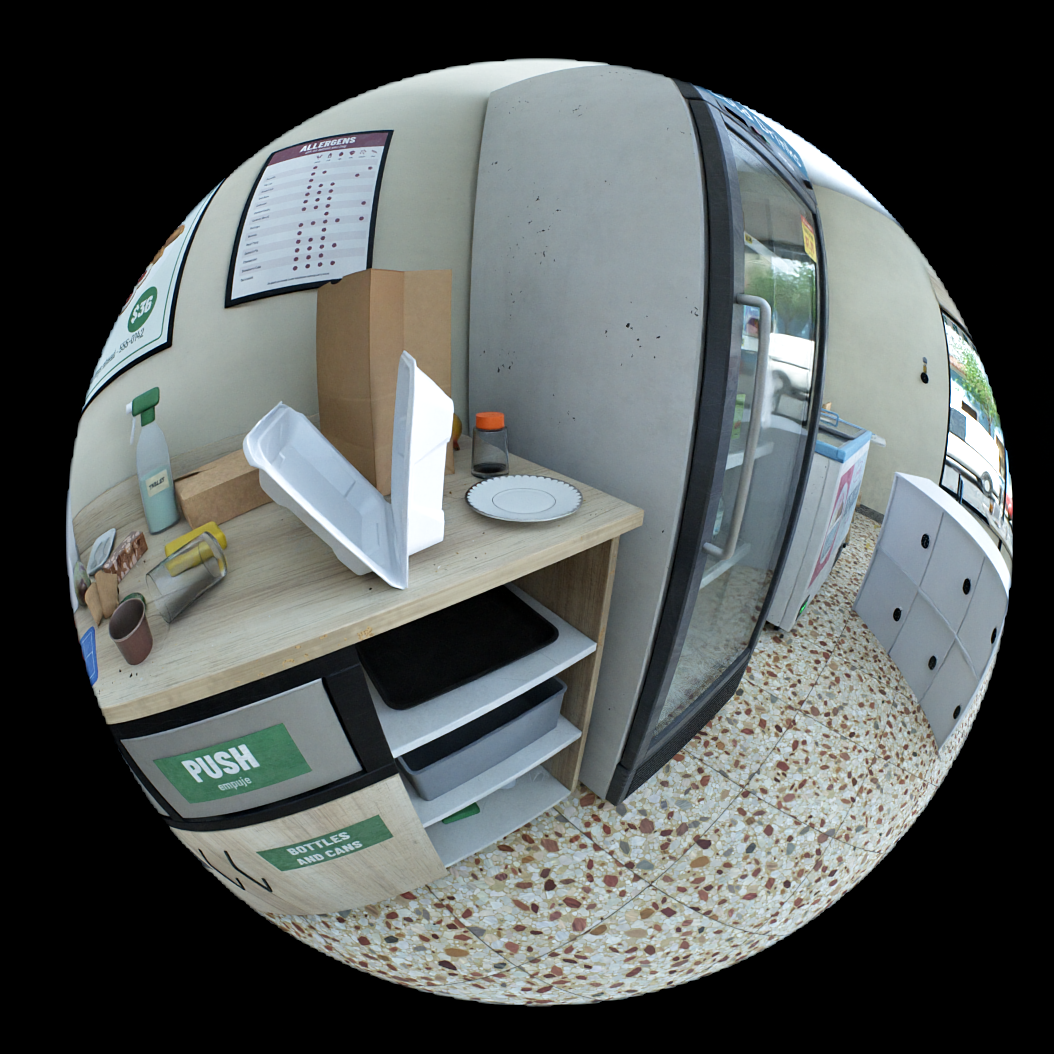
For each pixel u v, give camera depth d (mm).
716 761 1187
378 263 744
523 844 948
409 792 707
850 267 2302
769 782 1072
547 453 848
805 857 747
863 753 1063
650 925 669
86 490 397
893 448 2655
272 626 359
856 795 898
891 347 2332
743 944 468
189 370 561
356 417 583
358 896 579
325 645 366
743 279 478
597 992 398
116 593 318
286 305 657
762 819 946
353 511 540
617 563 784
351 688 421
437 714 597
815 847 769
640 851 916
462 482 694
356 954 442
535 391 823
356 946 487
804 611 1896
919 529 1366
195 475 533
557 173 587
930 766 781
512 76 546
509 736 765
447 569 469
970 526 1026
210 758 312
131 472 523
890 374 2449
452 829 877
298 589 416
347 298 510
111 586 307
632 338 618
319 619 377
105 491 447
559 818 1032
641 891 789
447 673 672
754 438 538
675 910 706
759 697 1425
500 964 549
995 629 605
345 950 439
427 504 427
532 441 872
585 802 1082
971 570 938
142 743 226
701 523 628
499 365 884
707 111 298
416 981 387
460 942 617
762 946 387
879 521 2941
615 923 693
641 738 864
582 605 762
